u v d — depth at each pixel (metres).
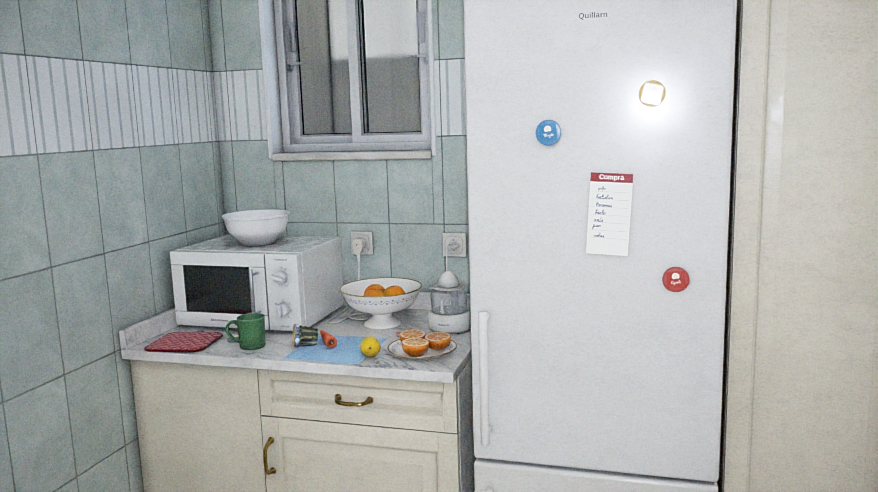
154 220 2.341
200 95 2.570
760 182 1.771
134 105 2.240
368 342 2.023
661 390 1.726
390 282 2.488
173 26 2.417
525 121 1.706
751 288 1.817
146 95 2.293
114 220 2.165
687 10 1.570
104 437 2.141
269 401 2.123
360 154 2.525
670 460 1.749
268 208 2.673
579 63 1.651
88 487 2.082
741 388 1.865
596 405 1.776
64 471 1.995
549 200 1.722
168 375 2.207
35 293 1.889
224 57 2.618
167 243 2.407
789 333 1.812
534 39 1.669
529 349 1.799
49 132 1.924
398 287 2.360
